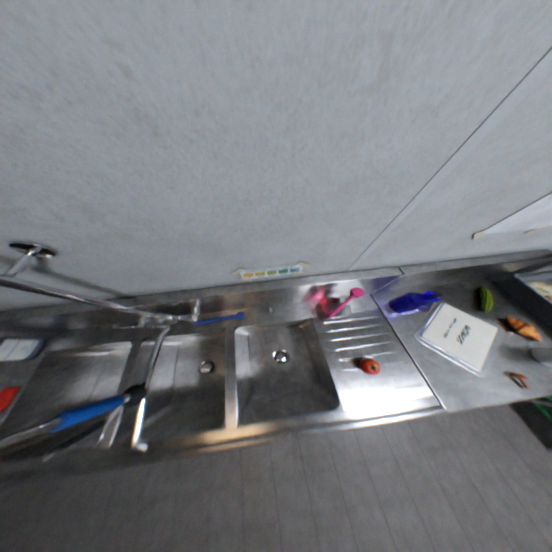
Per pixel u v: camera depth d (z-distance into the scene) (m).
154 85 0.134
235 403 0.549
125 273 0.408
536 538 0.840
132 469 1.022
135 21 0.108
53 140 0.158
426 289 0.798
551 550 0.819
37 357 0.654
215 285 0.555
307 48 0.127
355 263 0.527
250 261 0.430
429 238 0.435
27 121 0.144
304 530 0.873
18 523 0.911
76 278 0.401
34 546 0.865
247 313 0.746
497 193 0.305
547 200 0.341
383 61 0.138
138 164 0.187
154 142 0.170
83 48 0.115
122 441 0.509
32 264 0.330
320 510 0.910
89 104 0.140
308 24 0.117
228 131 0.169
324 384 0.712
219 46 0.121
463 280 0.782
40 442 0.584
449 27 0.126
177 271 0.431
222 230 0.306
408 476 0.976
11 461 0.481
